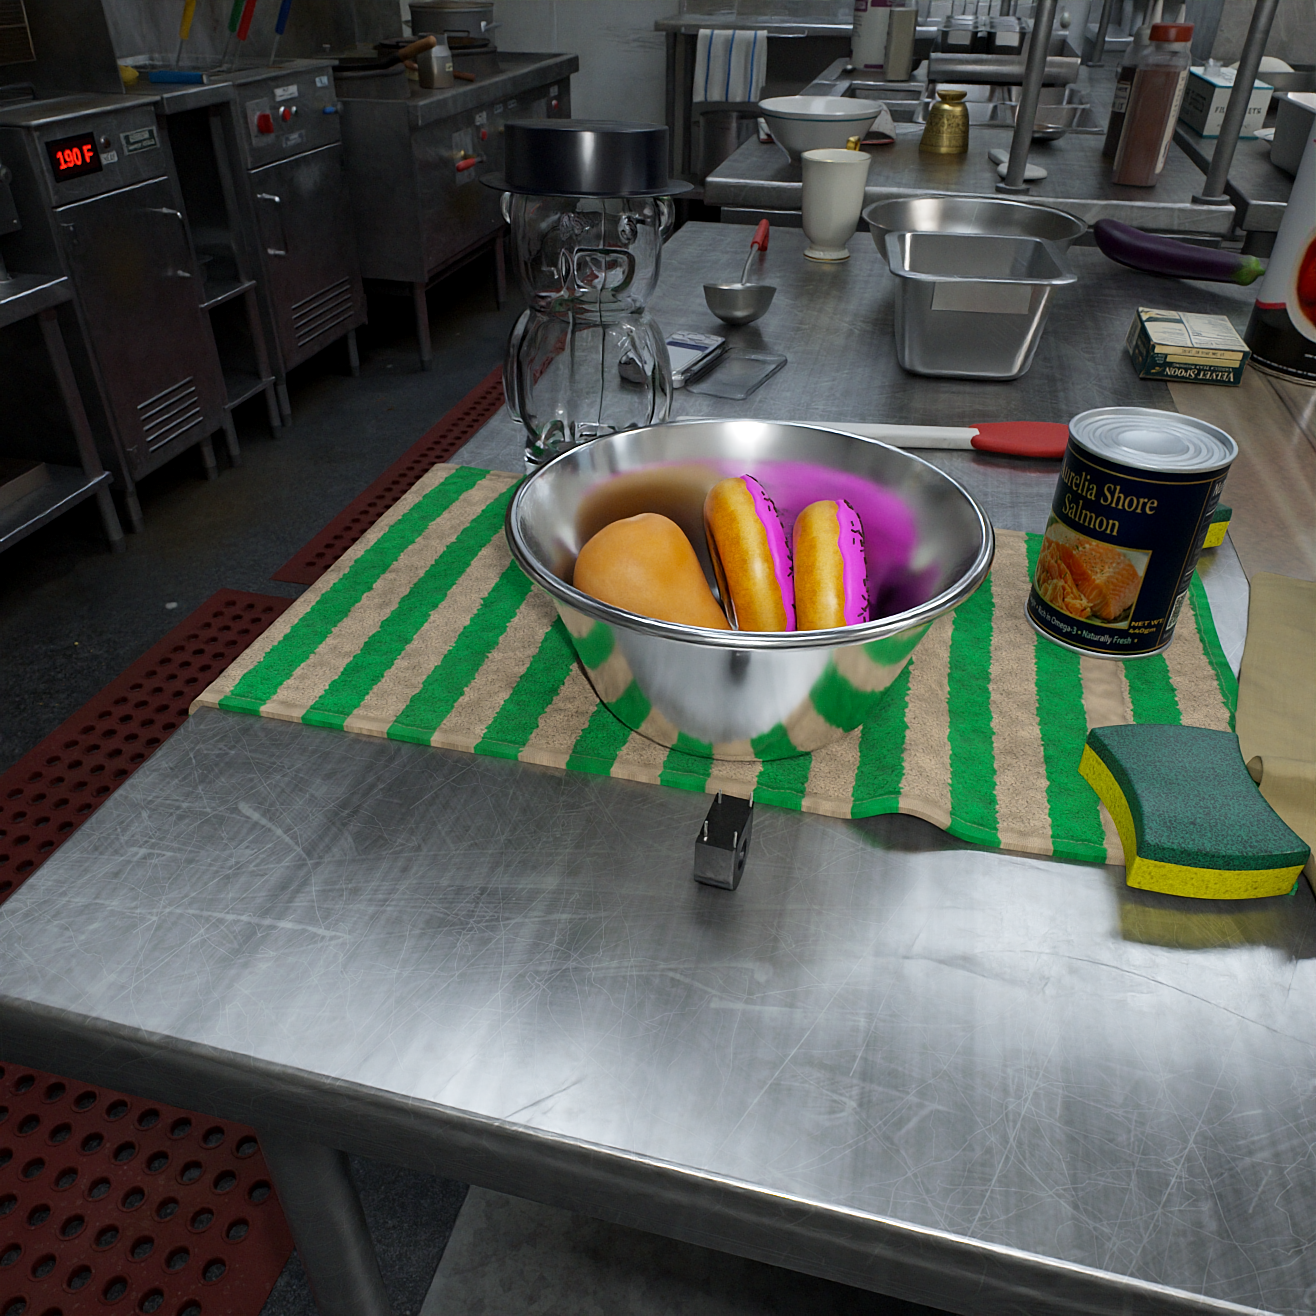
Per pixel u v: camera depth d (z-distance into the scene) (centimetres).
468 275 447.0
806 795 51.2
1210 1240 34.3
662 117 493.2
